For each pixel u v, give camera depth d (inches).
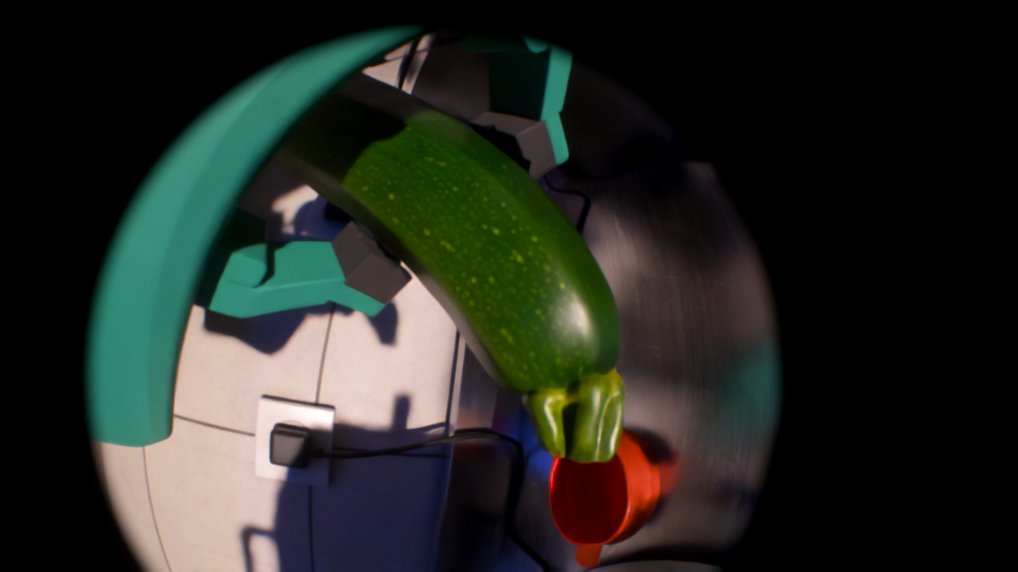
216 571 7.01
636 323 7.11
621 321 7.75
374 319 11.09
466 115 6.76
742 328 3.15
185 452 7.40
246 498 8.46
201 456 7.76
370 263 1.99
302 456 8.17
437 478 11.83
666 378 5.83
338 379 10.42
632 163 5.64
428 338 11.97
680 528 4.02
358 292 2.20
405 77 4.42
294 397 9.70
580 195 9.30
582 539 5.82
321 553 9.49
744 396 3.05
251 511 8.47
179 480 7.05
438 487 11.83
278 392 9.45
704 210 3.64
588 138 5.38
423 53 3.10
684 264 5.01
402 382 11.43
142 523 5.27
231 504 8.11
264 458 8.38
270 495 8.93
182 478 7.15
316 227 9.44
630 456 5.18
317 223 9.45
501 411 11.85
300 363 9.86
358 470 10.52
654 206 5.70
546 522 9.42
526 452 11.80
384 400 11.10
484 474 11.40
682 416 5.08
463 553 10.85
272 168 9.01
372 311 2.50
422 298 11.95
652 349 6.43
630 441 5.58
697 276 4.58
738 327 3.29
